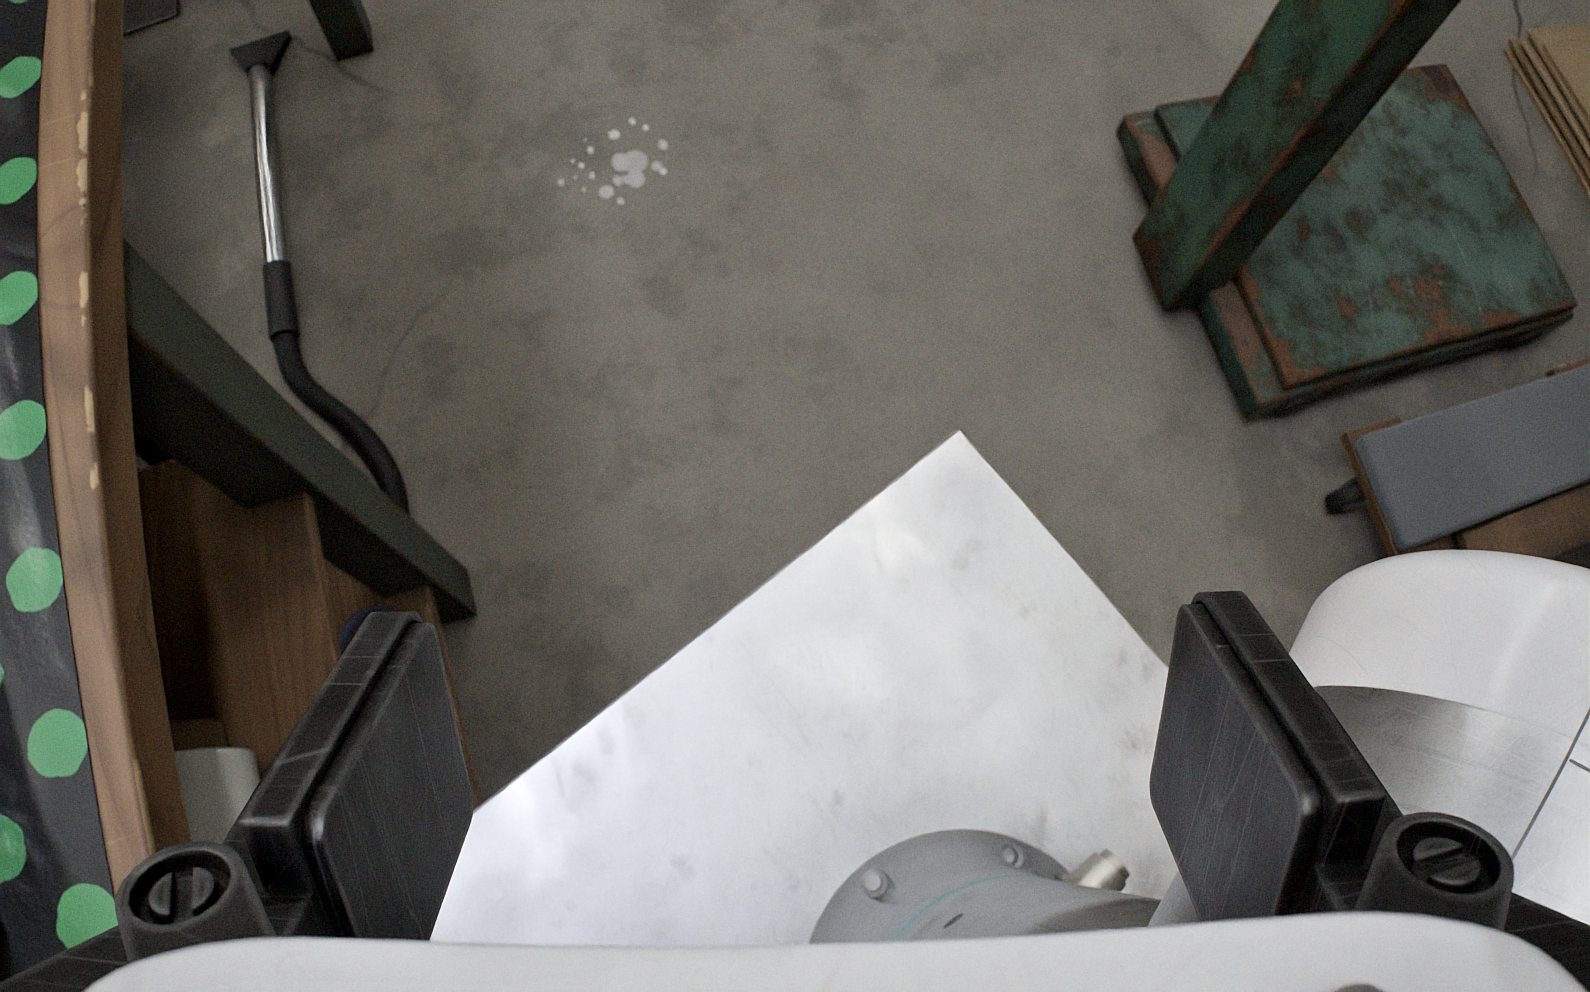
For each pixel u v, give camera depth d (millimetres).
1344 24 878
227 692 729
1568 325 1470
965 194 1465
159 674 435
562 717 1246
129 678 407
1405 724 165
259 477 724
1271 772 96
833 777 546
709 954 60
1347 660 186
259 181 1389
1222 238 1206
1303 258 1353
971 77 1523
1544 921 80
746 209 1442
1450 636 169
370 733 102
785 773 546
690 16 1532
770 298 1406
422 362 1360
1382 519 1241
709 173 1455
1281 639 1311
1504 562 170
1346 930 58
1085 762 554
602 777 541
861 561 578
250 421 663
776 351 1385
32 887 373
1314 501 1365
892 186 1463
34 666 398
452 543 1297
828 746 550
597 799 537
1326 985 55
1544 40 1566
